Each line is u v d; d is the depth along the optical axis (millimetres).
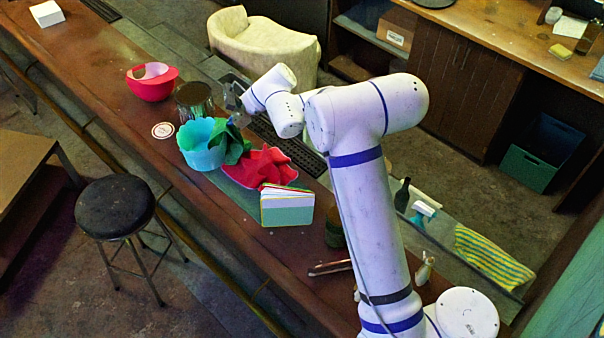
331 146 1019
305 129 2365
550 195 3053
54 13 2376
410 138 3368
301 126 1571
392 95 1023
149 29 2852
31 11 2397
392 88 1029
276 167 1752
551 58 2475
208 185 1762
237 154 1778
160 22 2885
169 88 1990
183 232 2656
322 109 990
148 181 3124
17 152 2695
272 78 1601
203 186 1759
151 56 2245
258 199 1717
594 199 2680
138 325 2516
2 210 2445
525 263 2746
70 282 2671
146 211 2090
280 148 1896
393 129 1057
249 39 3329
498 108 2795
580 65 2440
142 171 3177
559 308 1121
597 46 2541
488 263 1904
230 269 2722
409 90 1033
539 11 2749
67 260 2758
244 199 1717
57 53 2259
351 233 1076
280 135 1574
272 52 2937
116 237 2043
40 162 2653
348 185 1039
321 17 3448
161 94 1973
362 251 1071
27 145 2729
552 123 3157
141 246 2794
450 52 2811
